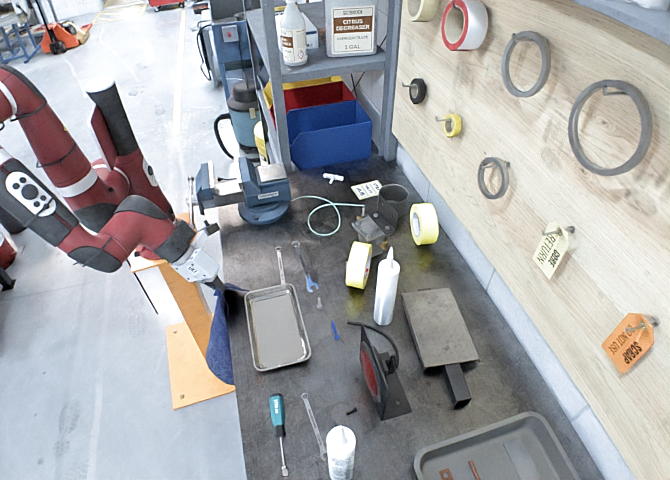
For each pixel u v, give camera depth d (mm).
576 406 836
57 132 872
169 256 940
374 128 1833
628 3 429
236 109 3028
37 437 1699
